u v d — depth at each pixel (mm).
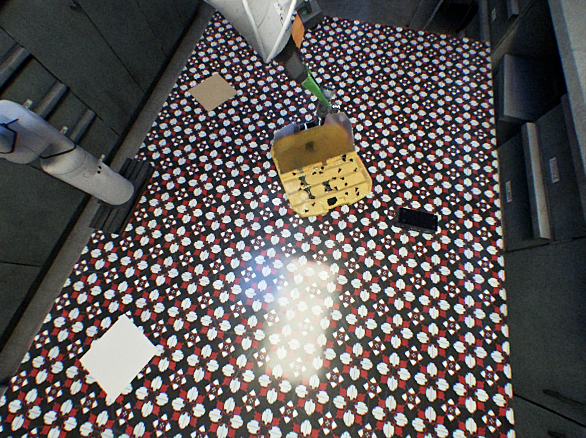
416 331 643
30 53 1042
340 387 598
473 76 968
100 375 604
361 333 641
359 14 2182
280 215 756
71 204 1364
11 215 1102
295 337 637
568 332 627
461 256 714
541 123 848
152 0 1595
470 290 680
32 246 1216
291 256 711
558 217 717
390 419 576
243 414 578
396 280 689
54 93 1144
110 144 1525
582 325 600
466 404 587
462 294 677
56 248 1392
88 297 669
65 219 1350
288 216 755
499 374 610
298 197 776
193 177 801
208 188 788
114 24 1378
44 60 1095
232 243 724
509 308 810
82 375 604
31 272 1238
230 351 624
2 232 1083
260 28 348
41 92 1110
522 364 726
